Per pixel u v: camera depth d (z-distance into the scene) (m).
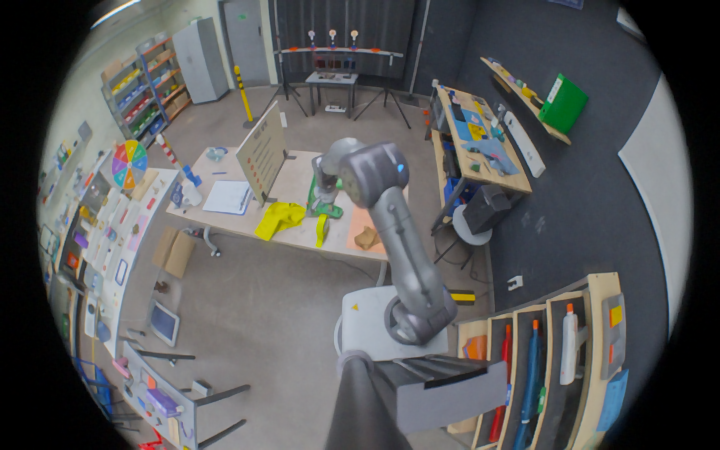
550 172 0.965
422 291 0.308
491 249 1.626
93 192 0.491
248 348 1.158
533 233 1.101
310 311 1.379
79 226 0.885
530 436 0.311
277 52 2.012
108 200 0.654
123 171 0.757
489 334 0.892
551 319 0.512
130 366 0.335
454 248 1.728
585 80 0.512
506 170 1.175
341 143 0.347
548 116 0.748
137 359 0.388
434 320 0.337
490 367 0.216
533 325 0.678
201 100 2.967
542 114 0.772
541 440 0.201
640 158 0.250
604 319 0.273
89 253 0.437
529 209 1.176
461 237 1.243
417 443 0.818
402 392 0.204
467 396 0.194
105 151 1.288
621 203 0.401
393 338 0.445
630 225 0.336
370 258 0.896
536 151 1.100
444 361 0.331
